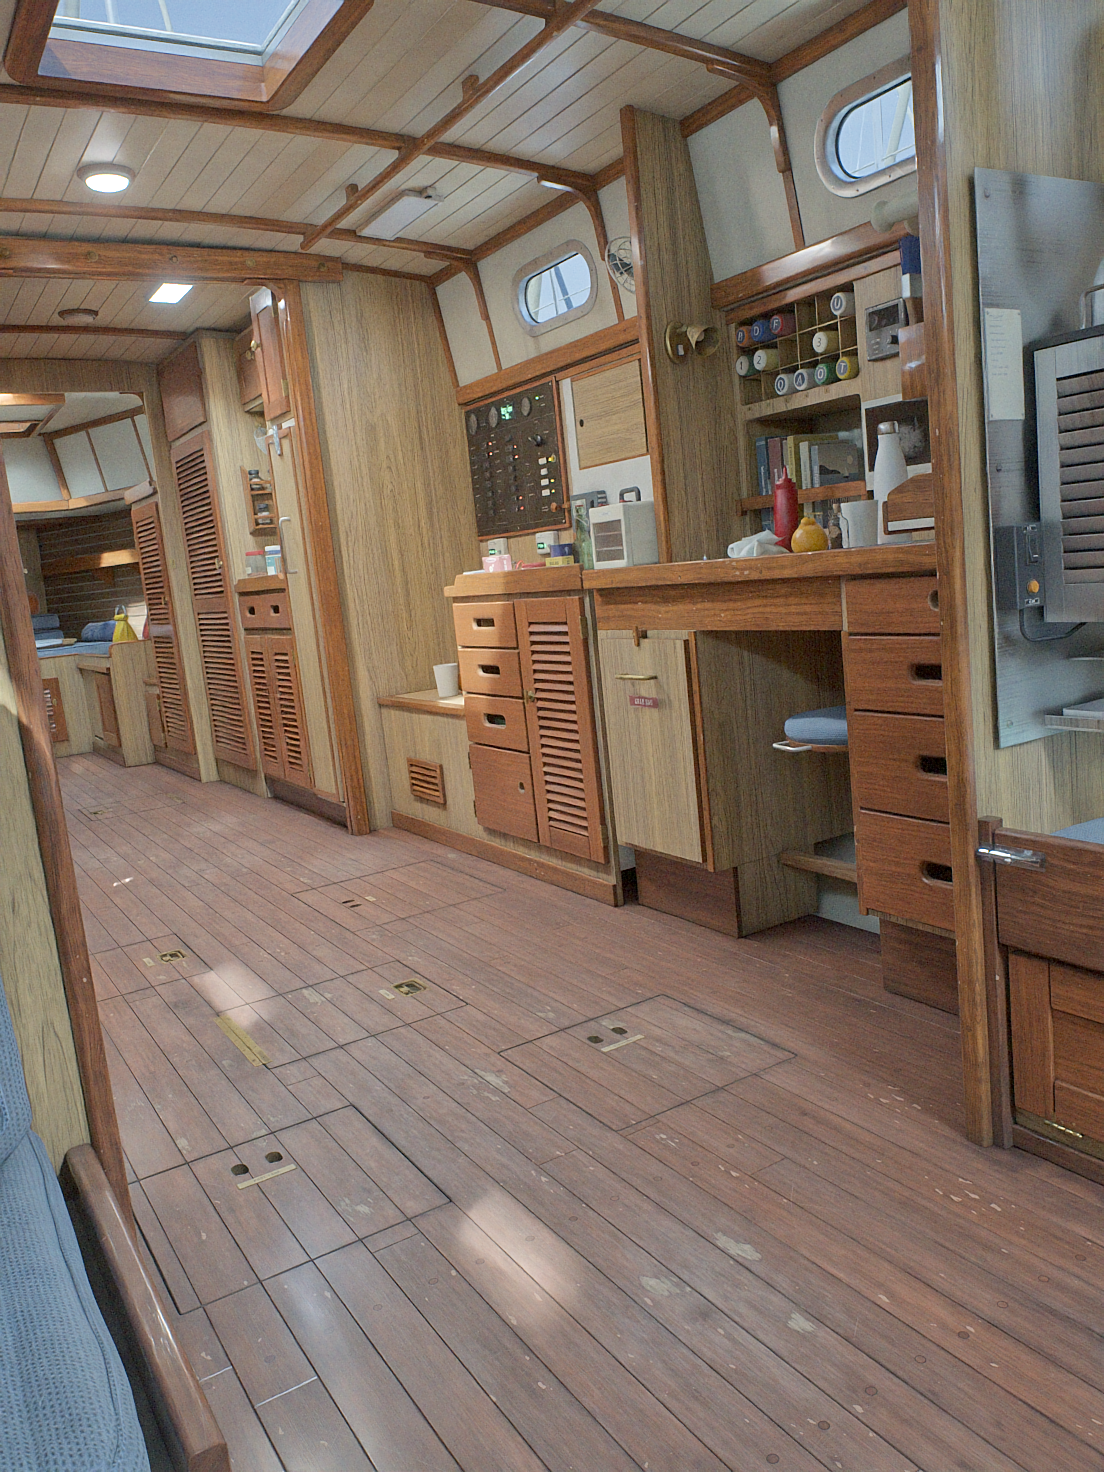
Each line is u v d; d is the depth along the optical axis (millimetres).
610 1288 1358
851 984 2186
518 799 3135
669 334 2722
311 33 2228
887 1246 1383
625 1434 1132
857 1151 1600
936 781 1873
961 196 1418
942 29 1380
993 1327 1227
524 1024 2159
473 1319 1328
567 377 3416
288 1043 2188
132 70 2335
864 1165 1563
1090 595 1459
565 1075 1930
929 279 1417
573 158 2923
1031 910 1462
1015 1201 1446
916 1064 1839
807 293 2576
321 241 3518
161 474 5118
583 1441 1128
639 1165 1623
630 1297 1340
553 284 3910
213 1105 1954
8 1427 541
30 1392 564
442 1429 1163
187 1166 1756
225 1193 1665
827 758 2598
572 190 3022
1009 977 1525
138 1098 2013
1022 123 1468
